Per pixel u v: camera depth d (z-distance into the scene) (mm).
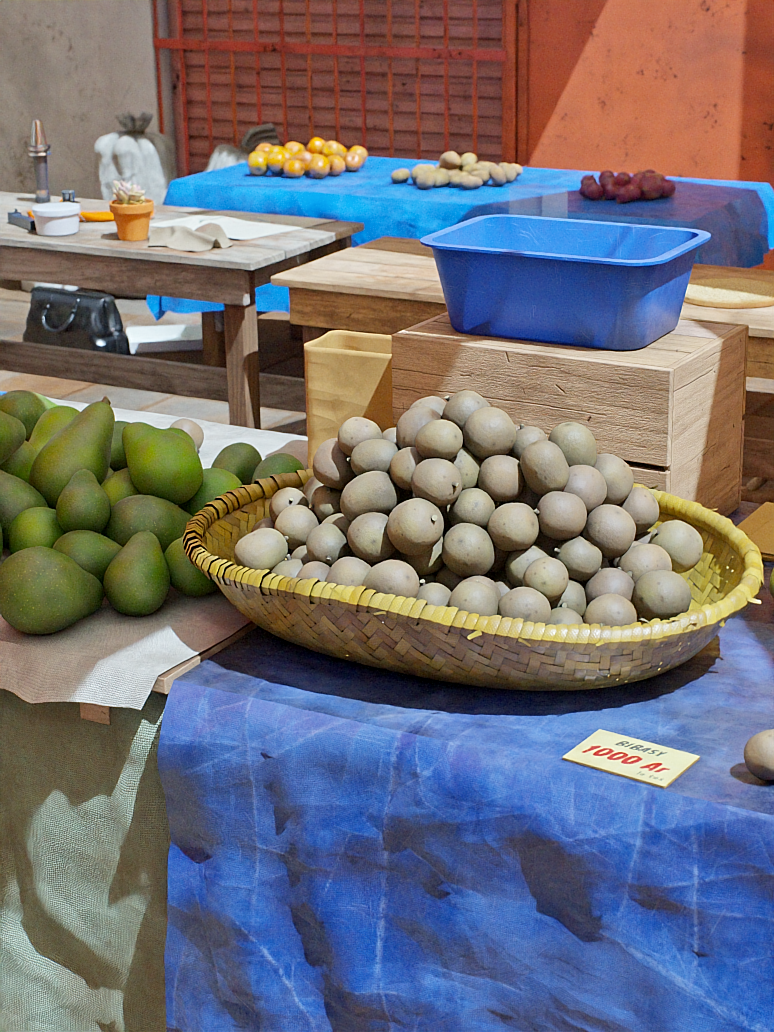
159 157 7377
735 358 2626
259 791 2155
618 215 5475
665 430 2456
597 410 2500
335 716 2098
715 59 6830
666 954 1932
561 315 2536
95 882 2363
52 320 6473
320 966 2169
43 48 8221
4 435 2656
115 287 4607
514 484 2169
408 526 2121
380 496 2193
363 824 2087
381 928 2109
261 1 7793
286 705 2128
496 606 2083
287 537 2271
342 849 2105
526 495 2201
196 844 2222
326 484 2315
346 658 2192
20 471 2784
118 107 8119
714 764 1972
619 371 2466
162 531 2497
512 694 2144
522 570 2148
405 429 2225
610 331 2511
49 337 6498
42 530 2493
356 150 6362
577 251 2715
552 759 1989
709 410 2570
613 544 2165
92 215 4868
